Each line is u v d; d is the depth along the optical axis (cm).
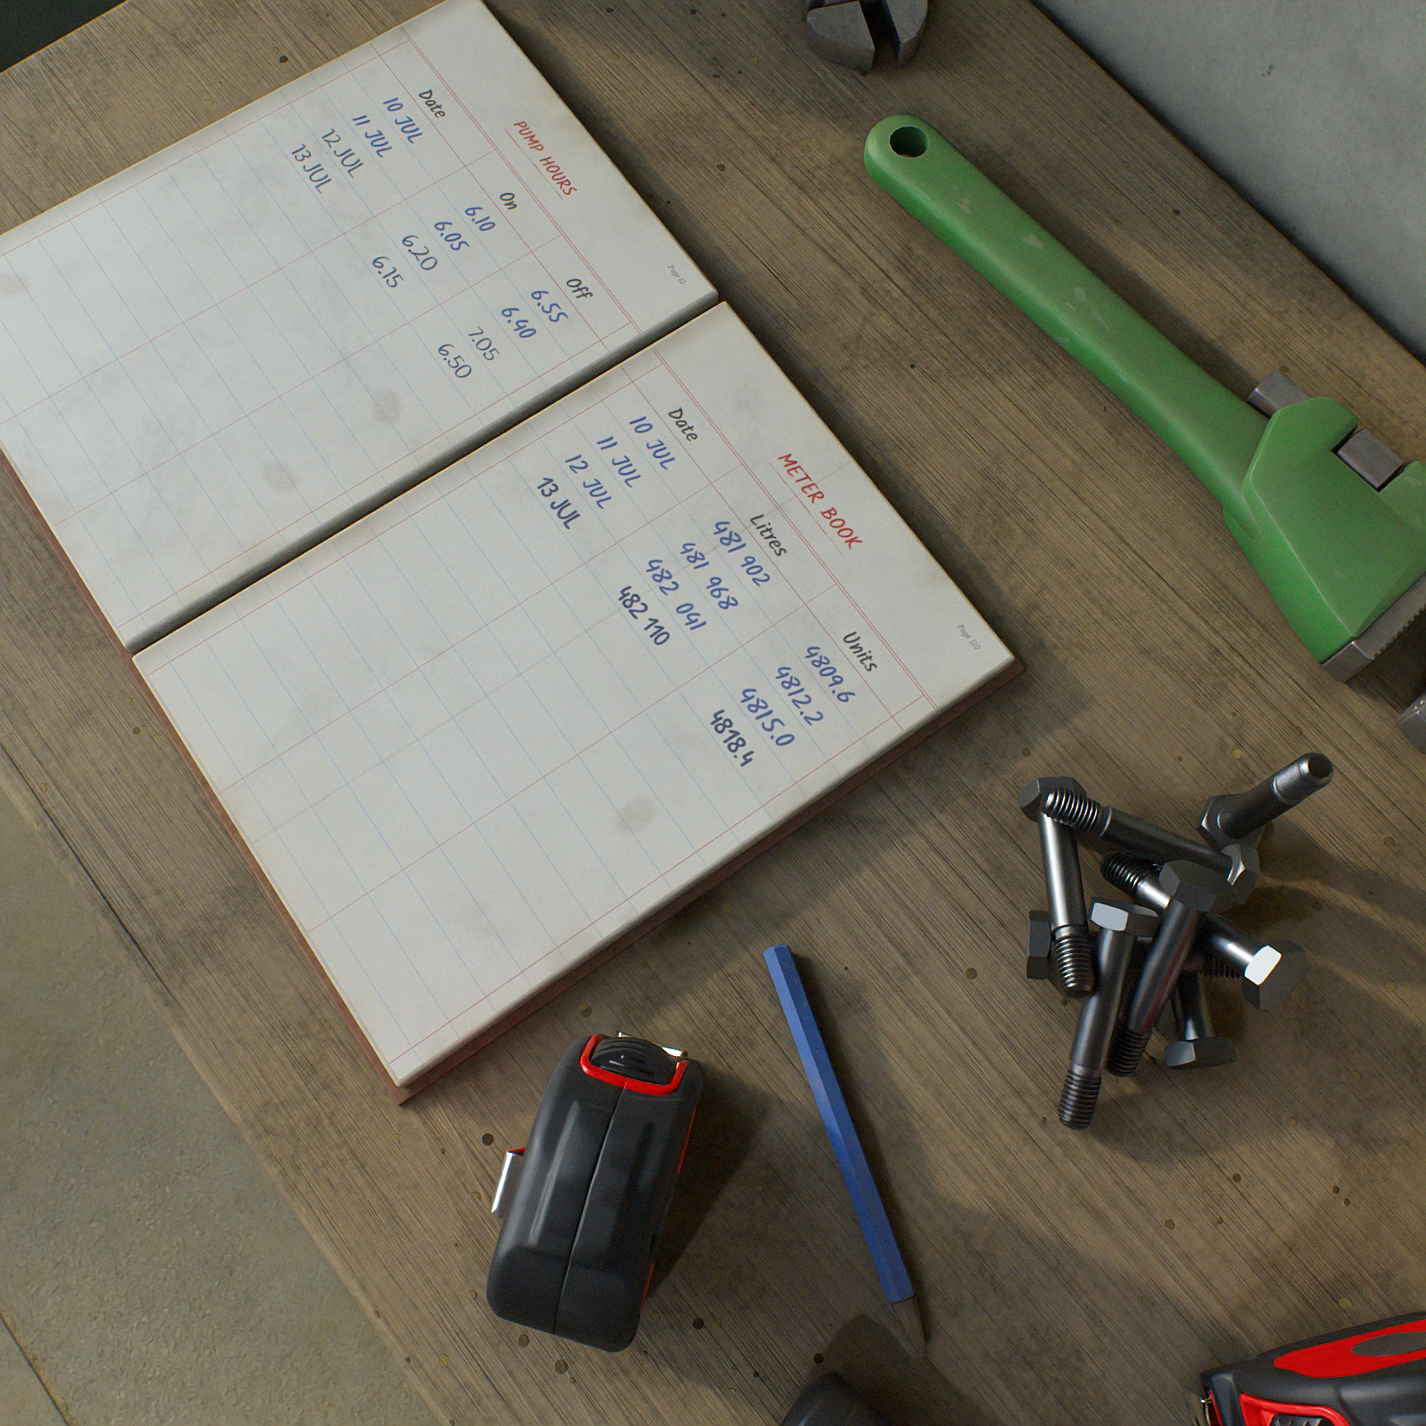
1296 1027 49.8
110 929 50.0
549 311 56.7
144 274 56.8
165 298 56.5
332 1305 125.2
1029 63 62.3
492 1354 46.1
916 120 58.5
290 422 54.9
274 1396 122.8
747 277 58.7
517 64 60.3
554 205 58.2
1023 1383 46.1
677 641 52.5
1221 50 58.4
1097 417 57.0
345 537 53.5
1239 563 55.2
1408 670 54.0
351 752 50.9
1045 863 49.4
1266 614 54.6
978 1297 46.9
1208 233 59.8
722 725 51.5
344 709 51.4
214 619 52.4
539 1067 48.8
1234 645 54.1
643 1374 46.0
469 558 53.3
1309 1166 48.4
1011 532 55.4
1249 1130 48.7
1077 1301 46.9
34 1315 124.4
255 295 56.6
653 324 56.6
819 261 59.0
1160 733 53.0
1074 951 47.2
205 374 55.5
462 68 60.2
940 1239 47.4
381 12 62.4
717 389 55.8
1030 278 56.2
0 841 137.1
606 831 50.3
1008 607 54.4
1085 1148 48.4
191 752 50.9
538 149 59.0
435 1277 46.7
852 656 52.5
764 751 51.3
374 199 58.1
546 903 49.4
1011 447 56.5
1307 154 58.1
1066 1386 46.1
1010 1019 49.7
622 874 49.8
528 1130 48.2
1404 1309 47.0
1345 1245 47.6
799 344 57.8
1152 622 54.4
